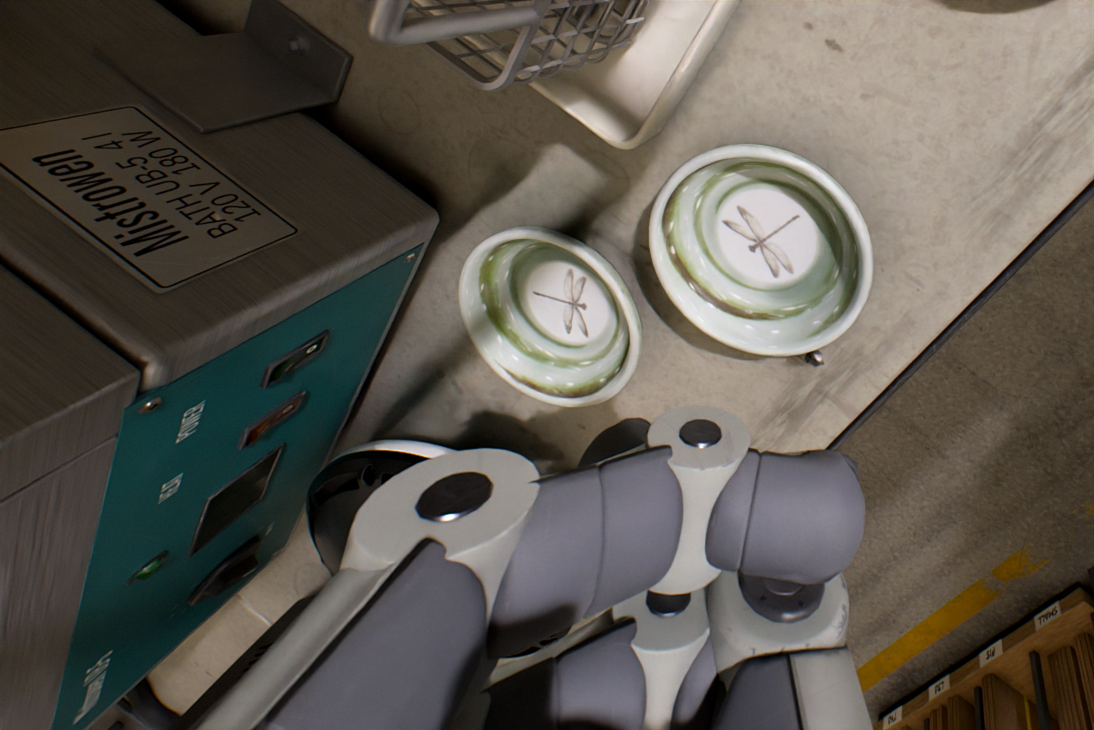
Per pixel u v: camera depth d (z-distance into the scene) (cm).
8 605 15.7
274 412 21.4
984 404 126.3
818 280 21.1
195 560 23.7
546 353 24.9
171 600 24.1
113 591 19.8
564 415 27.3
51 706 21.1
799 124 20.7
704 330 21.1
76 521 16.0
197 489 20.3
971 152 19.5
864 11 19.1
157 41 22.2
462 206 25.3
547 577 7.3
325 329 21.1
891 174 20.4
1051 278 115.1
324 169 22.2
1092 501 126.8
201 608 27.5
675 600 9.6
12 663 17.5
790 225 20.8
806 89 20.3
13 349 13.6
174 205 18.1
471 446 29.5
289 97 23.7
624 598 8.2
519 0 19.4
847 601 9.9
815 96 20.3
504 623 6.9
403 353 28.7
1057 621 130.2
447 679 5.8
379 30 9.5
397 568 6.2
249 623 39.8
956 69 18.9
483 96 23.5
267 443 22.7
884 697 158.1
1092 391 119.7
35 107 18.1
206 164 19.7
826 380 23.4
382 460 24.7
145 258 16.6
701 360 24.6
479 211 25.1
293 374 21.1
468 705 7.4
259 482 24.2
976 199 19.9
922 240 20.8
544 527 7.5
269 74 24.0
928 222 20.6
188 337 15.7
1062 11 17.7
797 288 21.4
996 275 20.6
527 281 24.4
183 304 16.2
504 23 12.4
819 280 21.0
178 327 15.7
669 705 8.7
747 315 21.7
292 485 27.7
